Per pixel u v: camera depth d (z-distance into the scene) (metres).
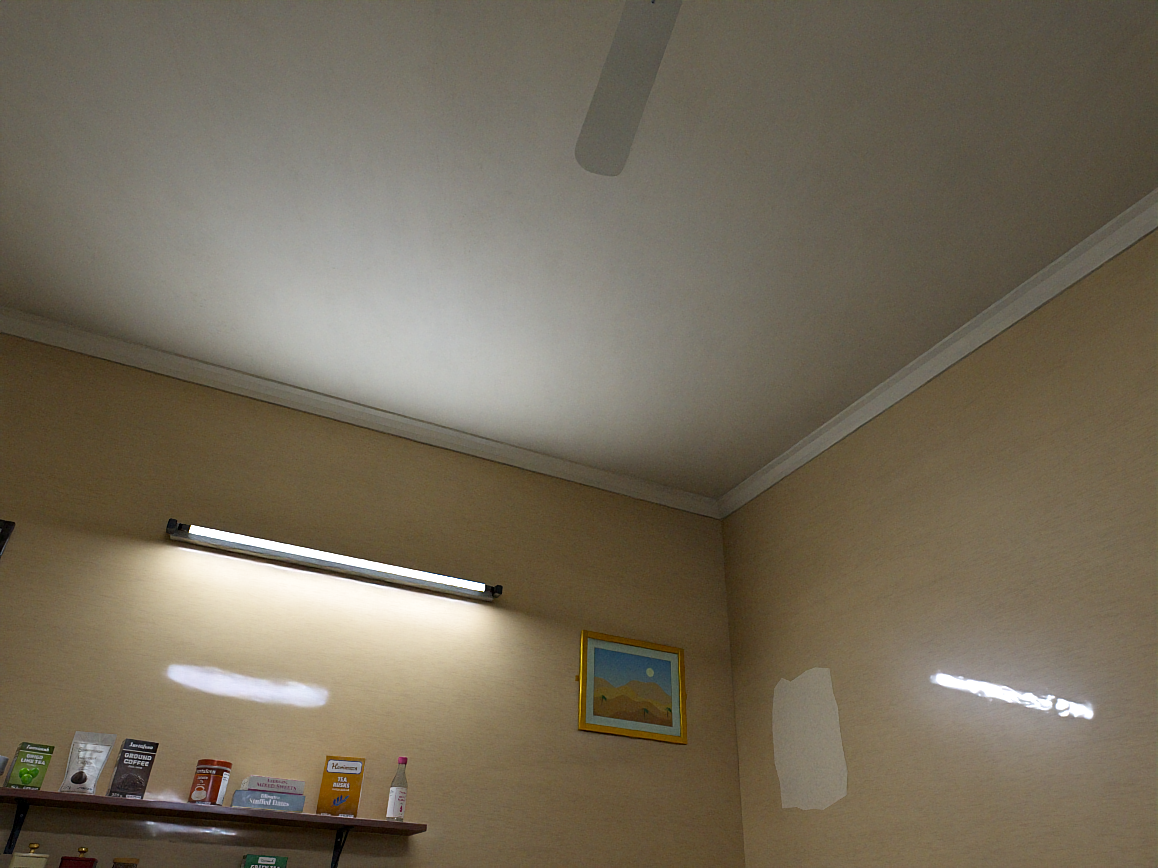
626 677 3.399
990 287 2.667
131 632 2.676
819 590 3.264
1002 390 2.695
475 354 3.071
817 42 1.963
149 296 2.848
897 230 2.469
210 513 2.970
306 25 1.970
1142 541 2.154
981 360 2.809
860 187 2.334
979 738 2.443
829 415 3.344
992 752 2.393
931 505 2.846
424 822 2.797
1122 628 2.144
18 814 2.251
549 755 3.104
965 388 2.842
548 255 2.610
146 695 2.610
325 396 3.328
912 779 2.625
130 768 2.374
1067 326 2.531
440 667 3.078
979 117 2.125
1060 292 2.577
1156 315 2.278
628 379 3.175
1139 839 1.979
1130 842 1.995
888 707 2.790
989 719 2.429
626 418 3.415
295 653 2.871
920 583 2.802
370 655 2.984
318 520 3.139
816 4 1.884
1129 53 1.960
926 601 2.758
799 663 3.261
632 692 3.379
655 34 1.504
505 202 2.426
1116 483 2.259
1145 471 2.195
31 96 2.167
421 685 3.014
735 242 2.534
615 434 3.526
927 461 2.916
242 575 2.917
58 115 2.216
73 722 2.491
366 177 2.363
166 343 3.077
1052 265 2.557
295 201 2.451
